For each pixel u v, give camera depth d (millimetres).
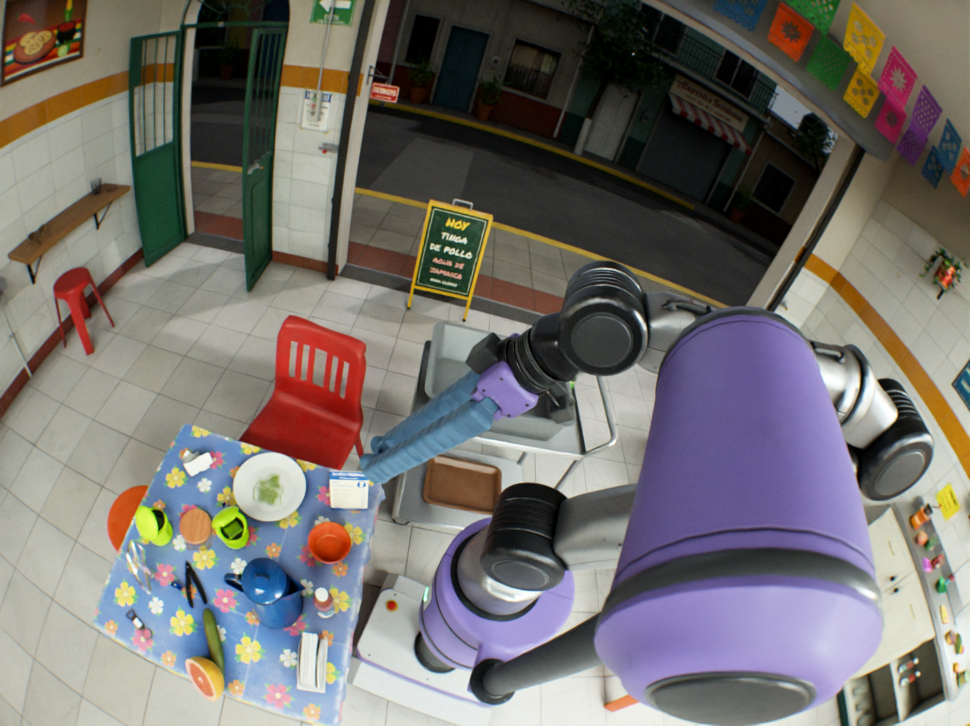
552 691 1442
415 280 2964
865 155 2084
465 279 2998
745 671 94
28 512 1056
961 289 1472
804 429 145
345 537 996
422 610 893
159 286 2446
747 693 95
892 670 1132
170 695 931
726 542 116
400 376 2561
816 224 2558
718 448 156
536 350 398
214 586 797
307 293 2875
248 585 694
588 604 1798
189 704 945
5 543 872
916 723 828
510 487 674
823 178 2438
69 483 1289
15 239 1173
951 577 1093
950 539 1261
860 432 329
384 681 1222
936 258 1618
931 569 1243
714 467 149
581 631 354
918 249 1881
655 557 136
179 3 1613
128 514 1036
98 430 1557
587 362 372
